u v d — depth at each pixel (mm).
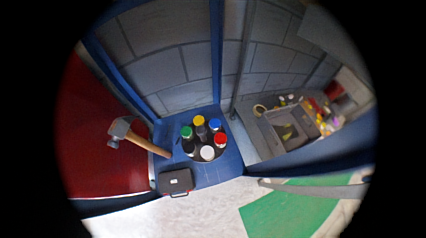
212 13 181
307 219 337
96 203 81
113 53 179
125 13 98
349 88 571
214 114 563
